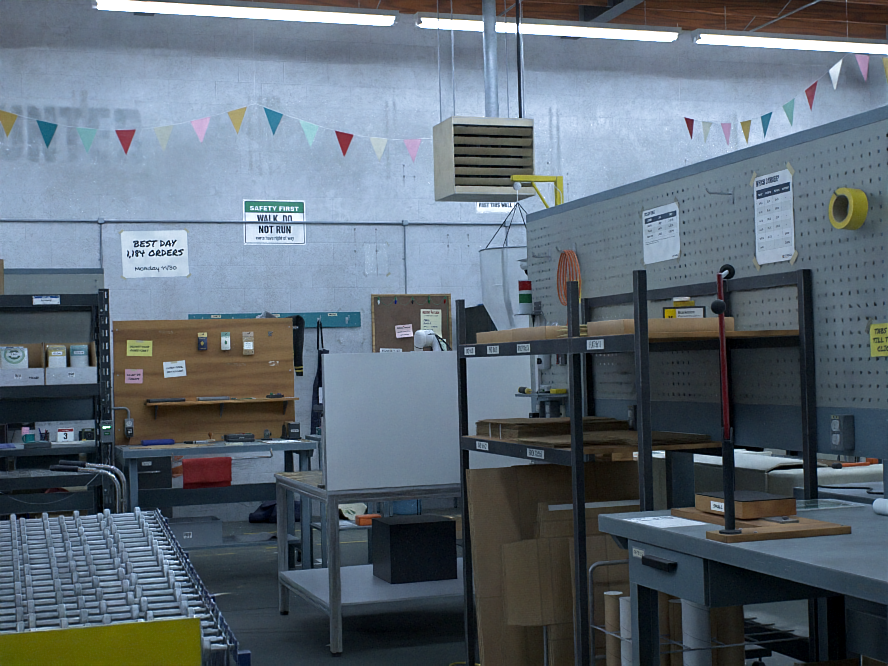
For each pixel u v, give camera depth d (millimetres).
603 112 12888
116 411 8526
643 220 5009
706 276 4576
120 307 11388
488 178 9961
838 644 3852
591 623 4271
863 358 3757
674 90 13140
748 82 13409
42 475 7872
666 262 4846
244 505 11677
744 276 4344
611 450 4305
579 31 11452
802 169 4021
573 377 4237
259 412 8818
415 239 12245
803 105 13606
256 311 11759
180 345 8666
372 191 12128
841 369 3856
